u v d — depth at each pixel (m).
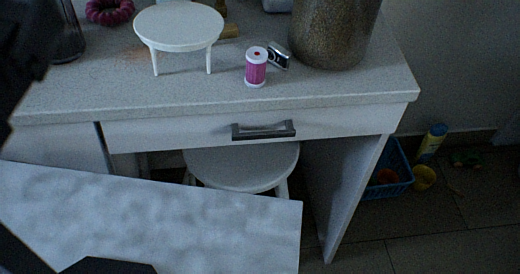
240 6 0.903
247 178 1.075
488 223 1.581
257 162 1.108
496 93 1.571
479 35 1.341
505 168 1.738
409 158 1.728
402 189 1.568
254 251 0.637
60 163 0.814
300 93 0.770
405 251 1.489
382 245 1.495
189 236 0.643
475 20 1.292
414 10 1.229
